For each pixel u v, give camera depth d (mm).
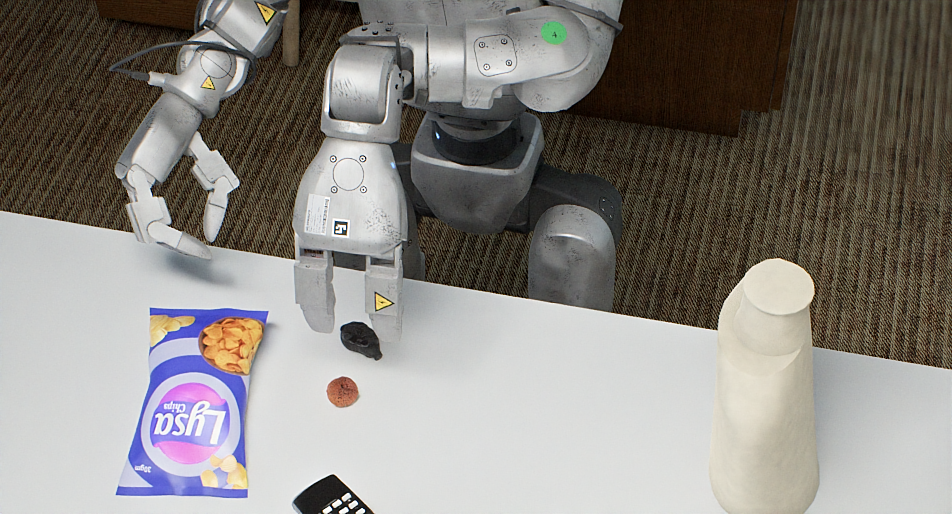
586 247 1450
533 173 1444
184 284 1292
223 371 1176
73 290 1288
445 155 1421
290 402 1213
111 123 2561
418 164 1430
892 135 2545
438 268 2354
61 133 2545
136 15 2611
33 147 2524
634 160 2506
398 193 1028
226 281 1294
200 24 1238
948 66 2656
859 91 2615
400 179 1041
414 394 1218
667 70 2444
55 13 2745
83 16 2739
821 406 1211
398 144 1506
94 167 2494
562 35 1056
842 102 2597
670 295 2320
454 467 1173
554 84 1065
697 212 2431
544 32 1054
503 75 1046
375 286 1054
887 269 2354
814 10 2753
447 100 1073
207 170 1179
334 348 1248
